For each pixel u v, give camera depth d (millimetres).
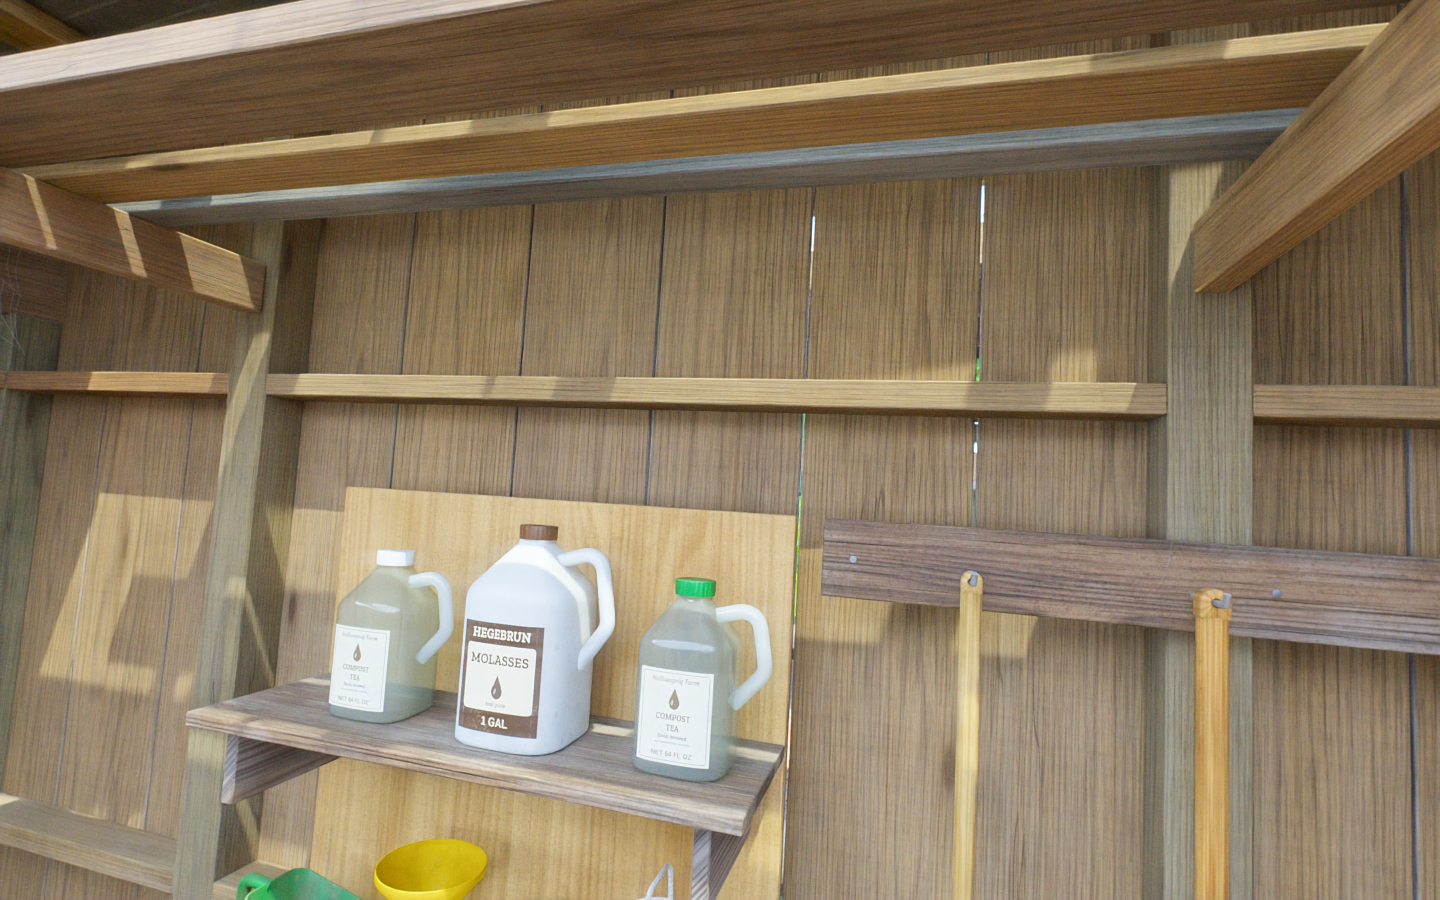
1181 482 877
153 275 1132
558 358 1238
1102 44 1033
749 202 1164
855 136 737
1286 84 609
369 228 1380
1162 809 859
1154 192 972
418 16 593
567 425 1221
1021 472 1012
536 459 1232
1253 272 805
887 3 540
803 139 750
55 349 1588
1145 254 992
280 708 987
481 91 695
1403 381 897
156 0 1267
